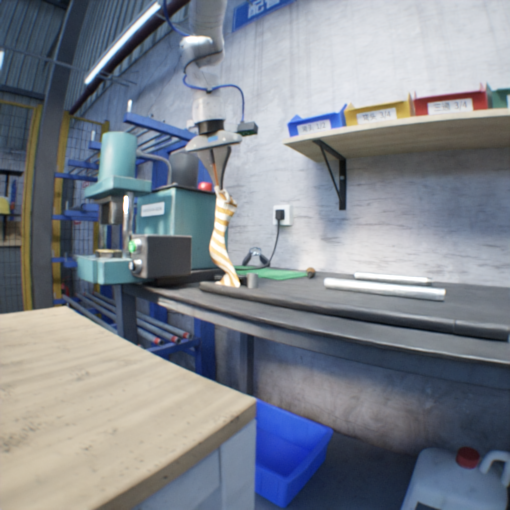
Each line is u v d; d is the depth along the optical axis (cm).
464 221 79.0
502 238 71.5
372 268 99.5
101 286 226.5
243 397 17.0
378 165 96.6
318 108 110.5
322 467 81.6
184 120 168.2
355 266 103.6
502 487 40.1
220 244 65.3
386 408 94.9
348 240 105.1
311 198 114.5
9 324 25.0
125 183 54.8
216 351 152.4
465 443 75.4
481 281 75.9
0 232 186.2
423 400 86.4
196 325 142.1
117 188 53.5
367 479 74.0
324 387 111.7
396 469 76.9
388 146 85.7
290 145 93.1
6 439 9.4
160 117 187.0
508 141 64.2
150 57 202.9
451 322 30.5
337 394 107.9
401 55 86.9
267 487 67.1
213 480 13.6
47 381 15.6
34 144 195.2
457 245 80.7
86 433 11.5
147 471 9.8
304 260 117.3
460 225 79.9
